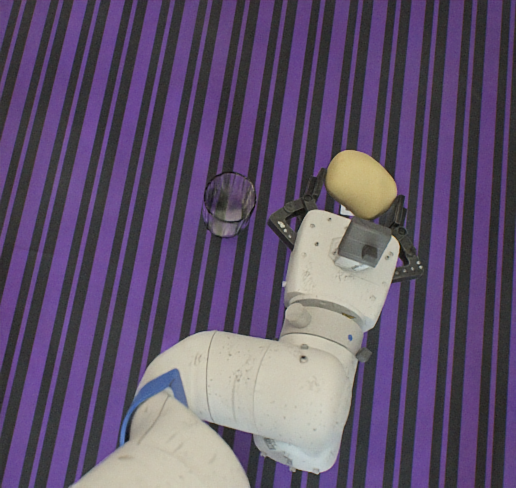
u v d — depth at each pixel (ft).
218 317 2.457
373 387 2.381
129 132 2.652
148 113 2.672
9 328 2.464
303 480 2.307
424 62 2.702
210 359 1.454
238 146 2.627
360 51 2.721
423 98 2.662
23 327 2.464
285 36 2.746
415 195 2.560
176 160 2.618
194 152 2.625
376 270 1.793
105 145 2.641
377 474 2.307
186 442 0.986
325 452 1.476
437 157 2.597
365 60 2.710
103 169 2.615
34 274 2.514
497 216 2.532
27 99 2.699
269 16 2.771
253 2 2.790
